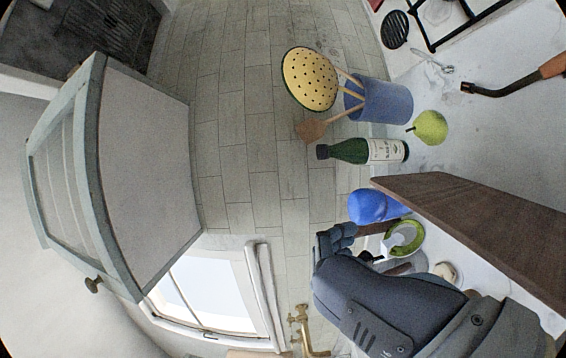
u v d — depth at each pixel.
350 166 0.406
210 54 0.339
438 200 0.099
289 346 0.556
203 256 0.506
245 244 0.410
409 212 0.226
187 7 0.283
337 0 0.304
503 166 0.070
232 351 0.544
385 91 0.237
